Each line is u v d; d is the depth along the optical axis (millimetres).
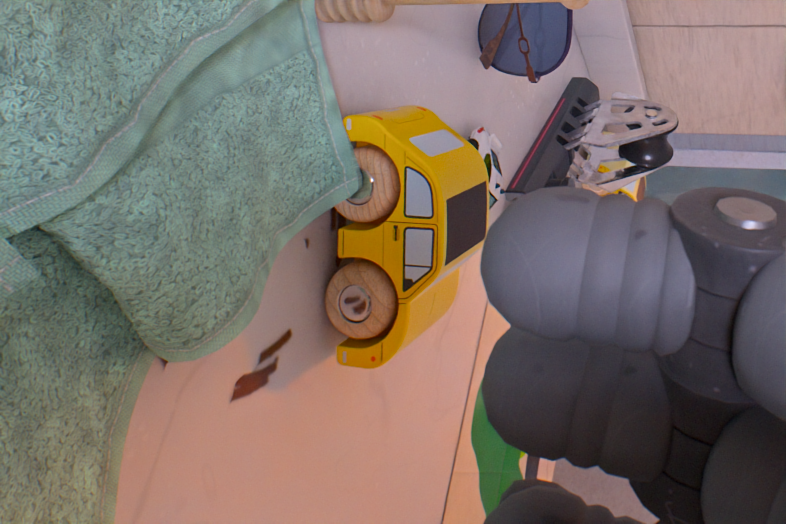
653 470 58
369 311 276
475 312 425
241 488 238
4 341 152
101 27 172
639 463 58
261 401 248
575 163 556
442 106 383
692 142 792
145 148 186
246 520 241
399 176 282
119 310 188
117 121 172
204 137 210
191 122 205
